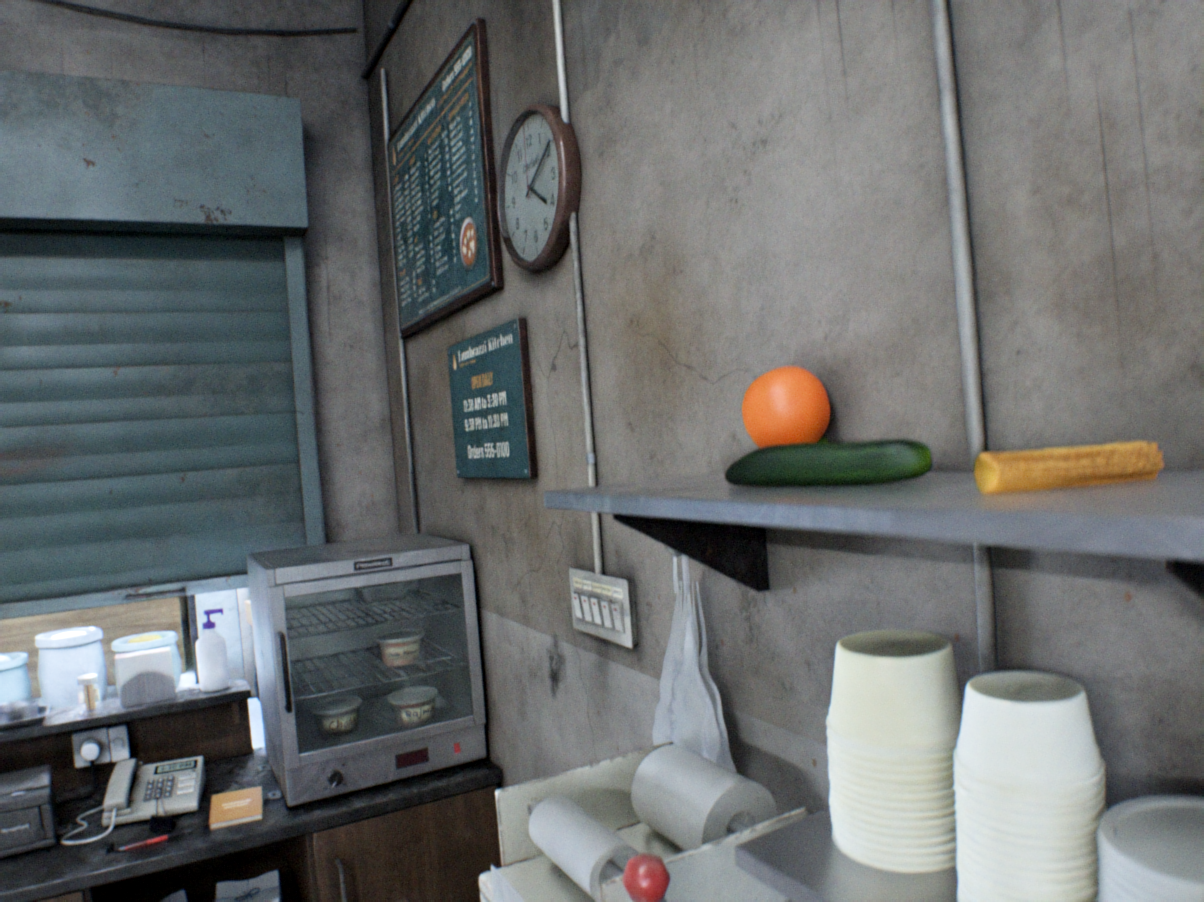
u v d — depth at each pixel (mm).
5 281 2081
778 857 671
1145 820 507
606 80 1309
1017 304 721
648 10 1189
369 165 2592
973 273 758
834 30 882
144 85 2115
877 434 876
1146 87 607
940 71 749
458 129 1841
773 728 1062
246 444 2344
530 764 1798
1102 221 648
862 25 847
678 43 1133
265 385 2378
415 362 2325
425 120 2040
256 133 2251
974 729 548
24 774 1734
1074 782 511
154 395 2239
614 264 1330
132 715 1933
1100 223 650
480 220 1762
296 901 1948
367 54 2572
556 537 1594
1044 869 514
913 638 697
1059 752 514
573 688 1578
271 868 2120
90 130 2052
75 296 2161
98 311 2186
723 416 1109
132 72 2266
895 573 867
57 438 2110
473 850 1912
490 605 1939
